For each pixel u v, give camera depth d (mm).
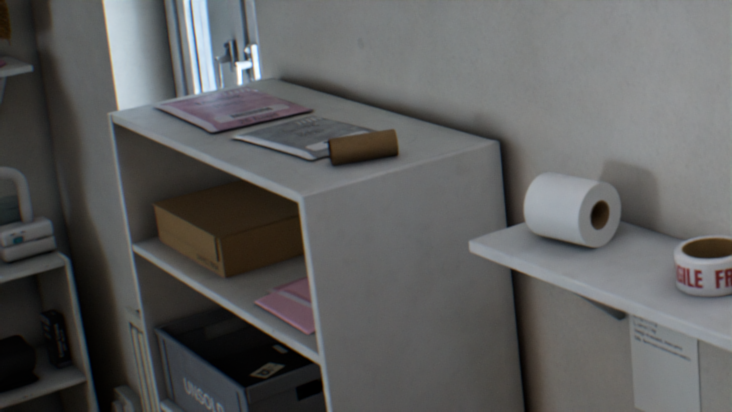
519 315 2222
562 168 2055
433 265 2073
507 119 2138
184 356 2459
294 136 2184
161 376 2577
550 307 2151
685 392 1938
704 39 1772
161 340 2540
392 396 2045
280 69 2703
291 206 2439
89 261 3948
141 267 2525
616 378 2057
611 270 1775
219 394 2361
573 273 1771
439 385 2107
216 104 2432
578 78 1984
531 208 1876
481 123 2195
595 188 1847
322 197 1920
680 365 1935
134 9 3483
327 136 2174
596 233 1857
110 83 3491
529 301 2192
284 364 2505
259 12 2727
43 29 3860
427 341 2081
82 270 4024
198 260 2382
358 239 1971
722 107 1771
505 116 2140
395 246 2019
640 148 1910
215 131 2264
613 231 1887
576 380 2137
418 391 2079
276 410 2318
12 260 3686
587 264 1802
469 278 2126
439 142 2147
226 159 2104
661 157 1880
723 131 1779
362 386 2003
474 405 2162
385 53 2379
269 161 2081
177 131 2297
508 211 2186
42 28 3866
